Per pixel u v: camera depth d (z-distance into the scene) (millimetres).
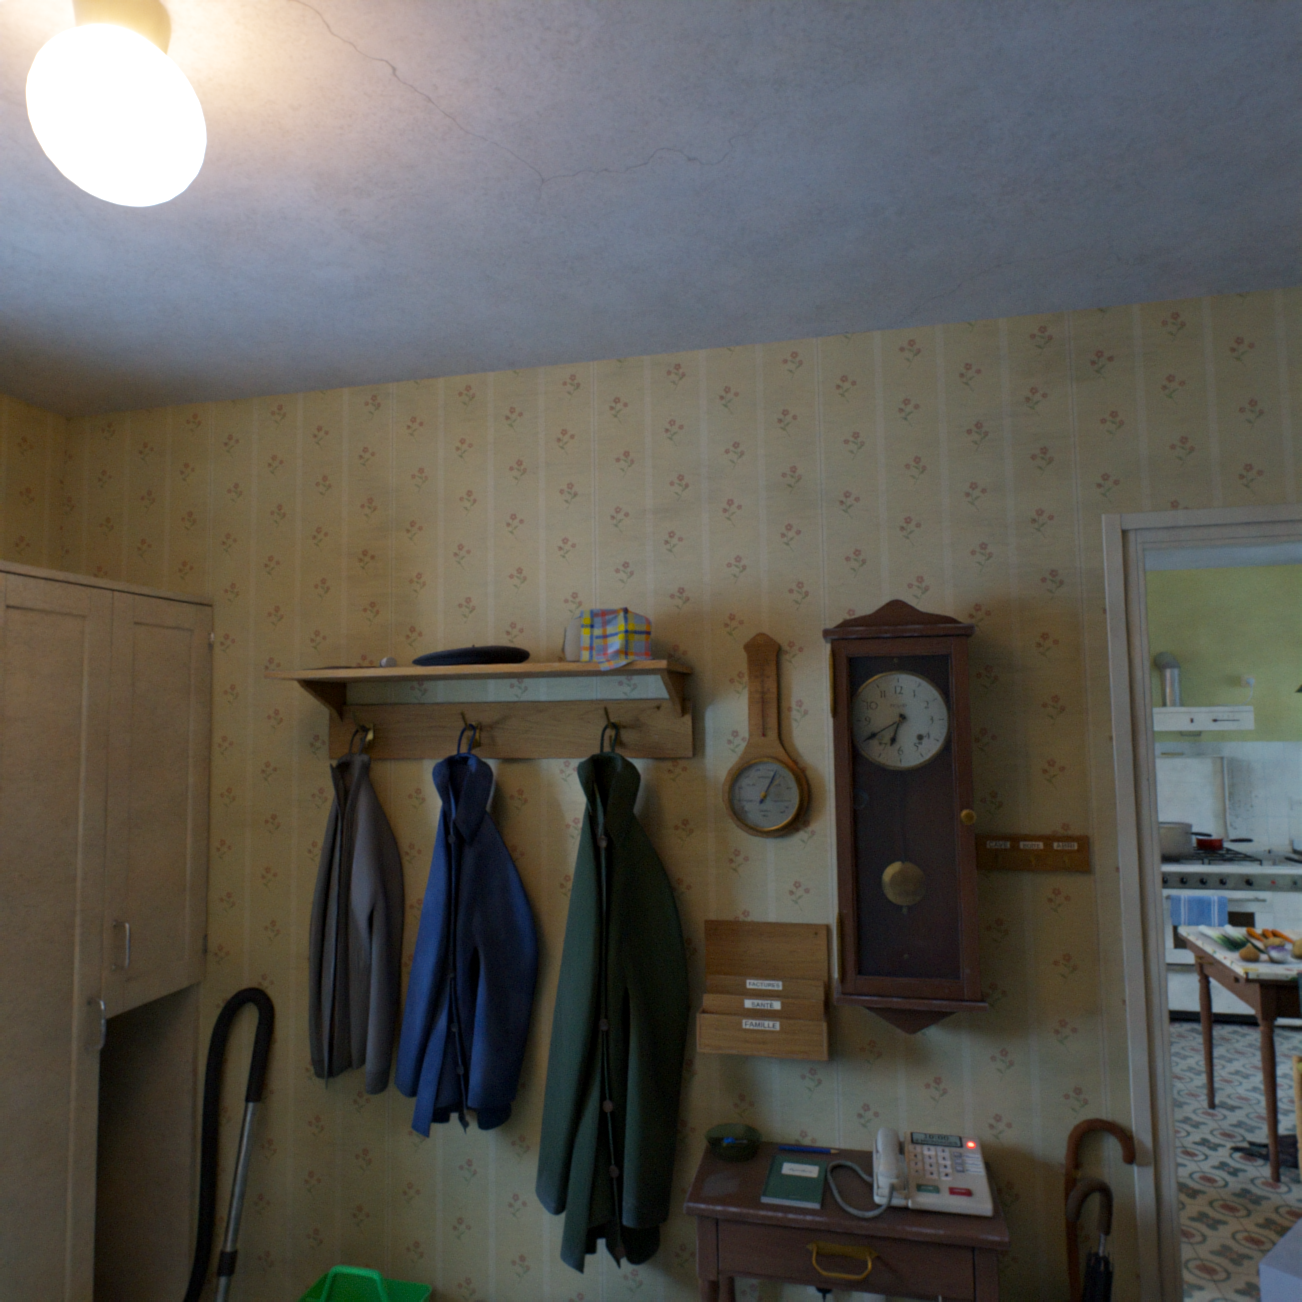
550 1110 1998
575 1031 1921
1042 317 1984
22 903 1848
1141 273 1809
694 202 1538
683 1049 2010
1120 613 1902
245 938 2327
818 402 2083
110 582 2081
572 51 1186
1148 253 1731
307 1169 2246
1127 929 1860
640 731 2107
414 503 2300
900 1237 1642
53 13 1111
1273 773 5433
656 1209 1911
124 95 1018
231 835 2356
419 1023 2021
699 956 2062
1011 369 1992
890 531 2028
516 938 2086
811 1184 1776
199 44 1165
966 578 1984
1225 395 1891
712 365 2146
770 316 1981
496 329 2028
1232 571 5554
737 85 1254
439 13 1119
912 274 1801
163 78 1047
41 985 1885
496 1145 2141
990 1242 1607
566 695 2175
